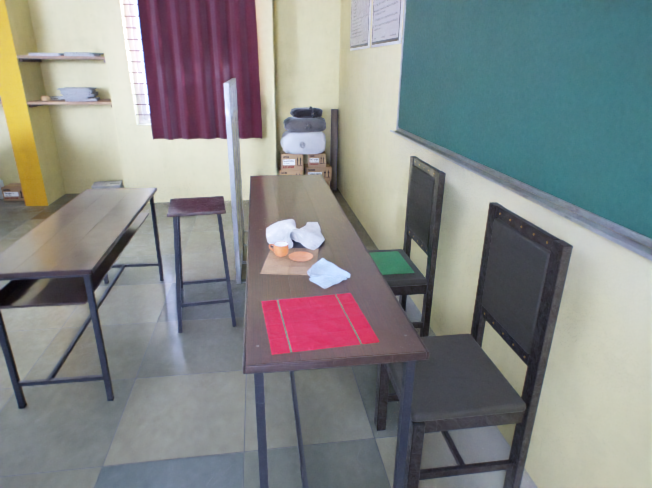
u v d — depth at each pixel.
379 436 2.156
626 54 1.335
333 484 1.906
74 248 2.301
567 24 1.581
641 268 1.336
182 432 2.164
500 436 2.166
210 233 4.707
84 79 5.612
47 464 1.983
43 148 5.484
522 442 1.732
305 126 5.641
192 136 5.399
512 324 1.756
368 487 1.895
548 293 1.532
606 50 1.411
